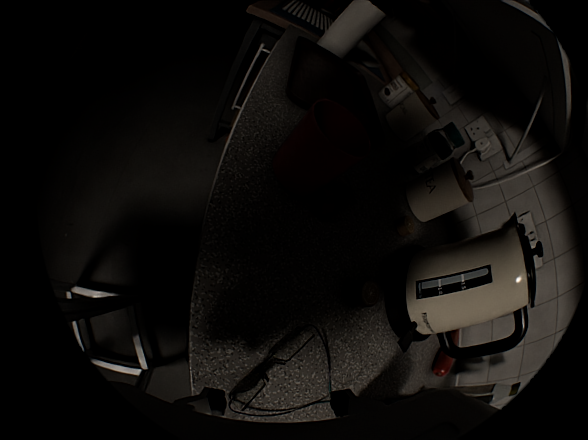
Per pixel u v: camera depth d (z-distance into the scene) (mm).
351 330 218
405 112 504
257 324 166
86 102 617
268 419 109
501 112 426
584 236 137
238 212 207
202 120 1200
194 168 1054
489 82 466
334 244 263
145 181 839
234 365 131
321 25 737
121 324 469
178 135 1056
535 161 316
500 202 401
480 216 447
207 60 1431
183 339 642
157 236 789
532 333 184
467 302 183
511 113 393
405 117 508
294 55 384
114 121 776
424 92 744
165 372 482
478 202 463
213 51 1520
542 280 227
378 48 1146
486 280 171
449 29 569
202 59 1401
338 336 205
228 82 823
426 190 388
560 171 238
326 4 1232
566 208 210
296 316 192
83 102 596
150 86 1011
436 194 370
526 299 126
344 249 269
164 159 952
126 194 743
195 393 93
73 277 362
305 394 147
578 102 131
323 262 242
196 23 1546
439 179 365
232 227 196
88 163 606
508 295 143
